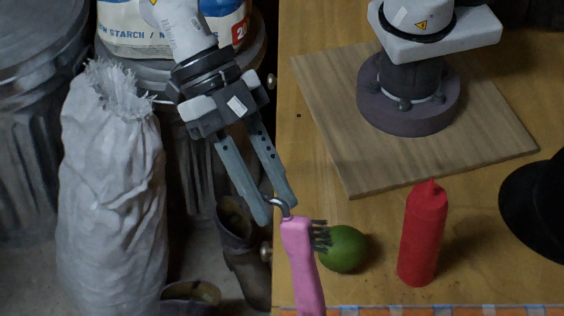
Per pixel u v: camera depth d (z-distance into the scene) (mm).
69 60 1913
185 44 818
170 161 2041
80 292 1895
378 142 1297
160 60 1900
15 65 1771
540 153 1303
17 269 2131
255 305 2046
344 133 1311
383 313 1082
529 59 1473
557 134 1334
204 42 821
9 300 2062
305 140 1316
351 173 1248
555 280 1126
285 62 1456
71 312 2040
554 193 1129
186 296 1903
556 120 1358
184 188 2109
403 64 1255
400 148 1288
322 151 1298
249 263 2063
